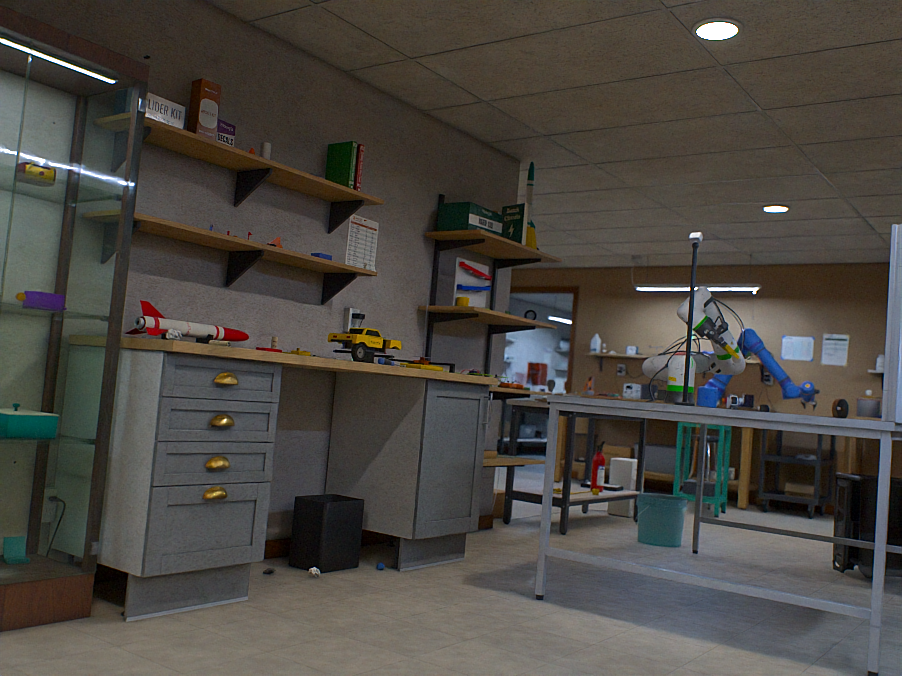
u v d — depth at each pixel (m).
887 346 2.891
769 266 8.405
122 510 2.823
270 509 3.909
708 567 4.635
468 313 4.657
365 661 2.566
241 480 3.034
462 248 5.044
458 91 4.340
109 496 2.871
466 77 4.138
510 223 4.933
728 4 3.173
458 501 4.116
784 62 3.644
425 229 4.757
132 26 3.266
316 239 4.087
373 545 4.451
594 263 9.264
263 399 3.103
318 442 4.142
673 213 6.608
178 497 2.823
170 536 2.812
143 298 3.345
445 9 3.420
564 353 14.410
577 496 5.558
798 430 3.036
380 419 4.021
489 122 4.791
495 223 4.813
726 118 4.395
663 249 8.119
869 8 3.107
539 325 5.050
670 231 7.279
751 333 7.147
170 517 2.809
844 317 7.962
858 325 7.886
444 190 4.885
